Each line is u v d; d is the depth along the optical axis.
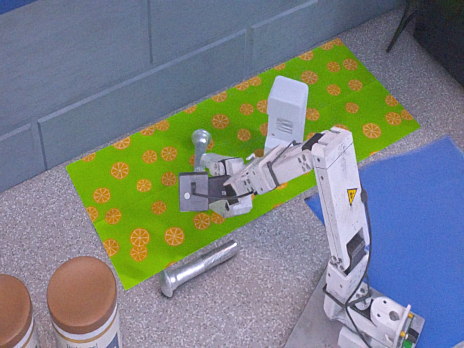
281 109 1.154
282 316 1.062
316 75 1.372
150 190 1.192
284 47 1.385
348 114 1.314
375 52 1.420
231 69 1.336
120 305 1.063
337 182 0.893
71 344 0.882
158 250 1.122
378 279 1.105
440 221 1.176
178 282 1.067
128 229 1.143
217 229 1.150
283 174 0.946
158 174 1.213
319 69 1.383
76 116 1.190
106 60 1.165
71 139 1.209
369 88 1.357
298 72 1.375
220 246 1.106
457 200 1.204
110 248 1.121
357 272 0.955
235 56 1.324
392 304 0.966
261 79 1.360
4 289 0.884
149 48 1.207
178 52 1.248
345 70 1.384
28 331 0.871
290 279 1.101
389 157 1.254
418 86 1.367
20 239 1.125
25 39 1.061
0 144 1.133
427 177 1.231
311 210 1.181
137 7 1.144
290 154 0.974
